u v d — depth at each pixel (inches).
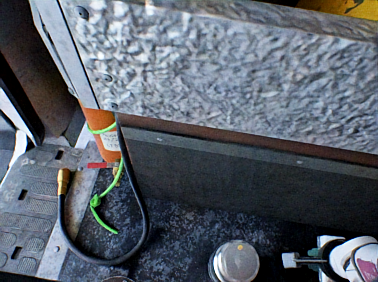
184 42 7.42
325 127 9.73
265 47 7.19
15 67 19.05
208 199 24.31
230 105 9.43
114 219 25.30
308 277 24.20
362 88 7.93
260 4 7.03
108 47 7.96
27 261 23.25
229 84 8.56
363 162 15.62
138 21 7.06
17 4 17.94
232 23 6.72
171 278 23.33
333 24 6.87
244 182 20.00
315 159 15.65
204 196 23.78
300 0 13.23
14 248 23.72
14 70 19.08
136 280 23.06
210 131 15.11
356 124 9.35
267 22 6.71
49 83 23.03
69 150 28.50
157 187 23.52
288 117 9.54
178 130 15.49
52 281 6.68
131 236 24.70
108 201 26.05
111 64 8.54
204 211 26.30
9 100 19.59
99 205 25.81
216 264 21.26
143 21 7.04
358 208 21.18
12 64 18.74
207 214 26.18
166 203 26.39
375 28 6.92
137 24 7.14
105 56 8.29
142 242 23.96
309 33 6.70
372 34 6.80
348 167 15.90
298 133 10.27
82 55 8.39
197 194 23.60
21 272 22.88
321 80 7.89
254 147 15.64
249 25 6.72
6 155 31.61
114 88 9.53
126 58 8.23
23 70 19.75
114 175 25.50
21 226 24.53
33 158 27.71
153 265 23.71
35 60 20.73
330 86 8.03
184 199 25.25
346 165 15.74
